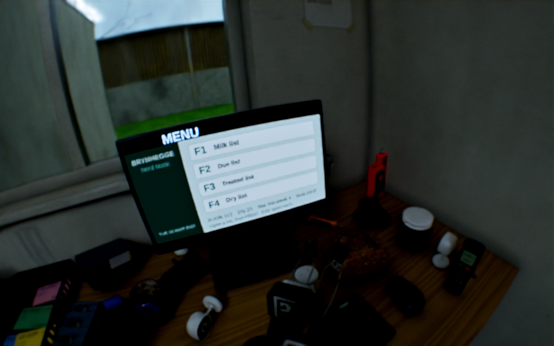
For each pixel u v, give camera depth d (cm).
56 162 192.0
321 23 70.0
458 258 41.4
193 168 49.5
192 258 62.7
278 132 54.0
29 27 138.6
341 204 87.5
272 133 53.5
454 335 34.4
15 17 113.6
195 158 49.0
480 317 35.9
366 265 51.6
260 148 53.6
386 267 53.5
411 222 57.3
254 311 48.3
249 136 51.9
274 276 58.1
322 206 65.3
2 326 30.8
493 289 41.0
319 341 16.6
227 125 49.3
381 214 73.8
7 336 29.7
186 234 53.5
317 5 66.9
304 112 54.8
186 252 67.9
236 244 69.0
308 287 25.7
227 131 49.8
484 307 37.7
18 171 126.6
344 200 89.9
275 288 25.4
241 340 41.4
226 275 57.5
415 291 43.7
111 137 403.4
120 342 31.6
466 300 41.0
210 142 49.2
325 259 62.2
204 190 51.9
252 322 45.5
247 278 56.2
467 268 39.6
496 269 46.0
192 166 49.3
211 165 50.8
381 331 38.2
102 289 47.7
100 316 31.0
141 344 38.7
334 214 81.9
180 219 51.8
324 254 64.1
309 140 57.4
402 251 60.6
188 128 46.6
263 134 52.9
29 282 47.9
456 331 35.1
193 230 53.8
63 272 54.0
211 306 46.6
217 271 59.0
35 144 156.2
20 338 30.7
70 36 237.9
